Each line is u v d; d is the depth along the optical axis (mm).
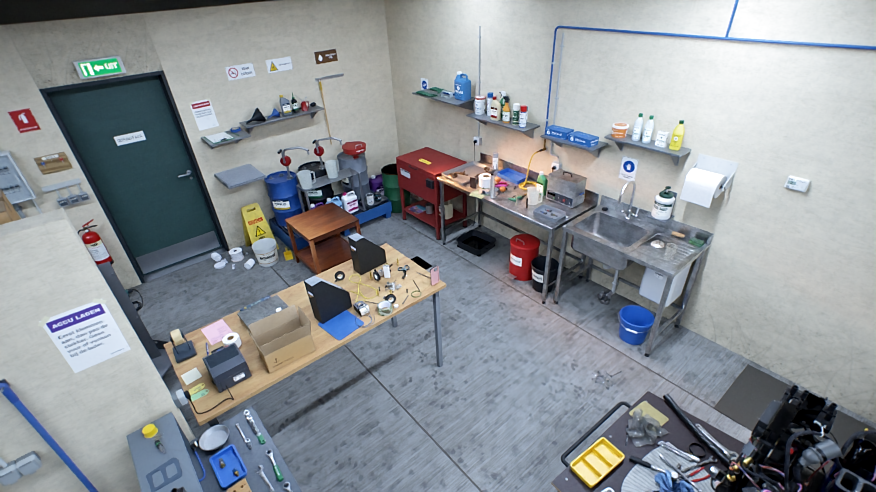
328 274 3521
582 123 4084
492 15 4398
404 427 3356
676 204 3697
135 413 2171
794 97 2844
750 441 1998
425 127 5945
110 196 4687
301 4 4992
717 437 2687
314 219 4945
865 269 2908
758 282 3441
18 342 1746
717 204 3449
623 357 3823
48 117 4022
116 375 2038
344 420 3434
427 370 3808
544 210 4210
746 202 3288
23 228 1628
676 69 3304
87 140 4380
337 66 5545
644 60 3454
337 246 5288
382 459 3150
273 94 5185
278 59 5064
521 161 4845
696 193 3337
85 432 2053
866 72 2559
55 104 4129
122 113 4470
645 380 3610
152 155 4780
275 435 3356
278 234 5653
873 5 2443
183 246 5365
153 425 2129
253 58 4897
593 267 4573
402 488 2971
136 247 5041
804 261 3151
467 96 4897
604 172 4103
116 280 3471
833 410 2006
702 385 3545
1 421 1820
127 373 2066
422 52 5411
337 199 5664
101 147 4472
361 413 3479
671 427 2755
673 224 3770
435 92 5289
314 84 5449
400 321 4342
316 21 5169
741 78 3019
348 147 5667
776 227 3202
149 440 2099
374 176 6375
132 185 4774
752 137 3101
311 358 2776
